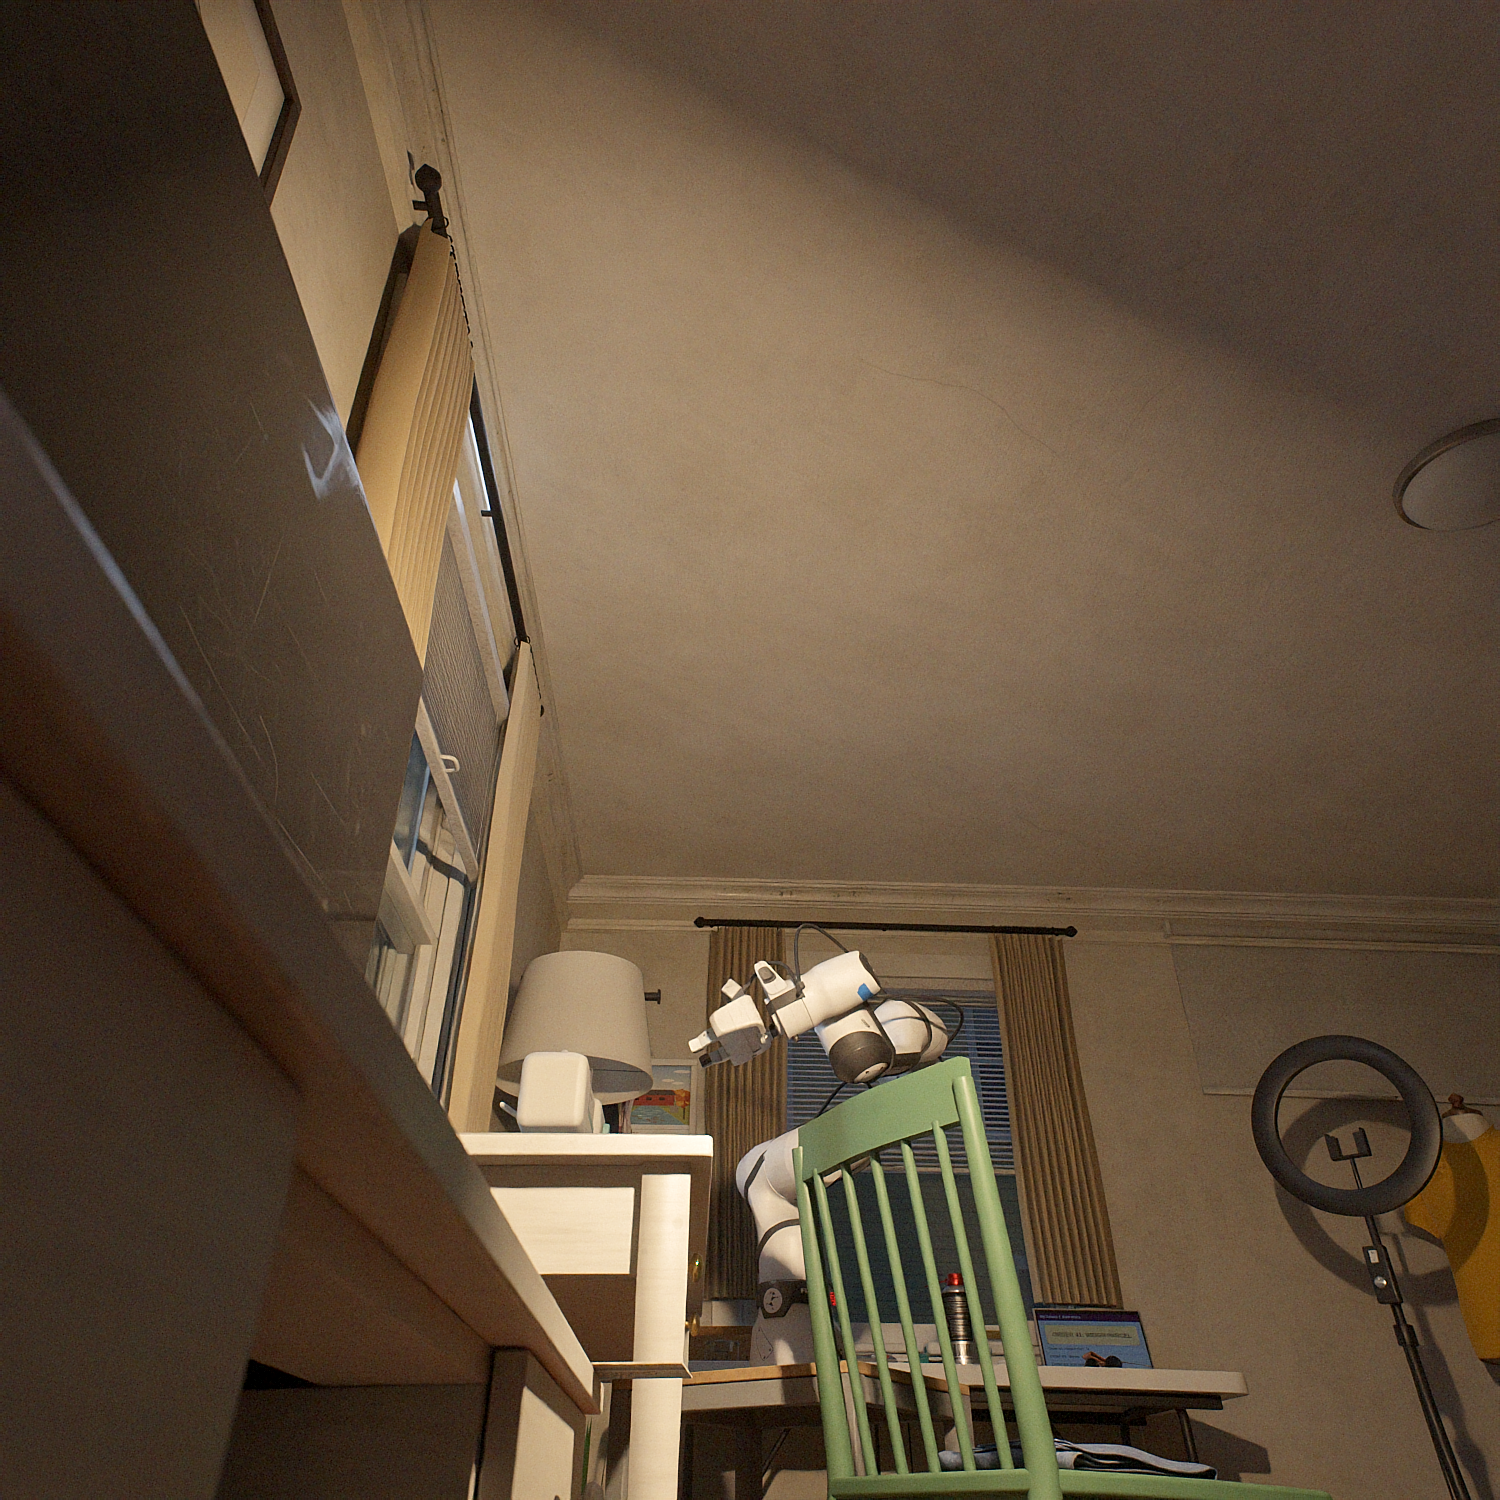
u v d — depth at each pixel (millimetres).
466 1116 2241
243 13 1333
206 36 691
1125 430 2567
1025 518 2785
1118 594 3016
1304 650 3216
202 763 174
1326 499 2747
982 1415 3421
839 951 4304
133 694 153
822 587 2985
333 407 895
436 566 1897
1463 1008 4296
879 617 3086
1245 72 1963
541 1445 692
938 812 3950
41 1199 159
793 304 2300
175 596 642
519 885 3304
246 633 737
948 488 2703
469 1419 599
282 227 1450
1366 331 2370
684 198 2122
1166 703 3420
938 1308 1395
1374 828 4035
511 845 2665
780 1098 3922
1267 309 2323
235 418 717
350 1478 584
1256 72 1964
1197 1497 1298
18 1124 153
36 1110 157
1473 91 2014
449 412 1961
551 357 2404
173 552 639
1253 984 4304
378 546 1014
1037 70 1949
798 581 2966
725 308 2307
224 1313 221
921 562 2909
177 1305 201
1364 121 2036
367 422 1675
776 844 4142
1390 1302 2757
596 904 4358
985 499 2733
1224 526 2816
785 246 2199
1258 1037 4194
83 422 552
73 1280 169
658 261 2225
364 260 1775
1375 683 3343
